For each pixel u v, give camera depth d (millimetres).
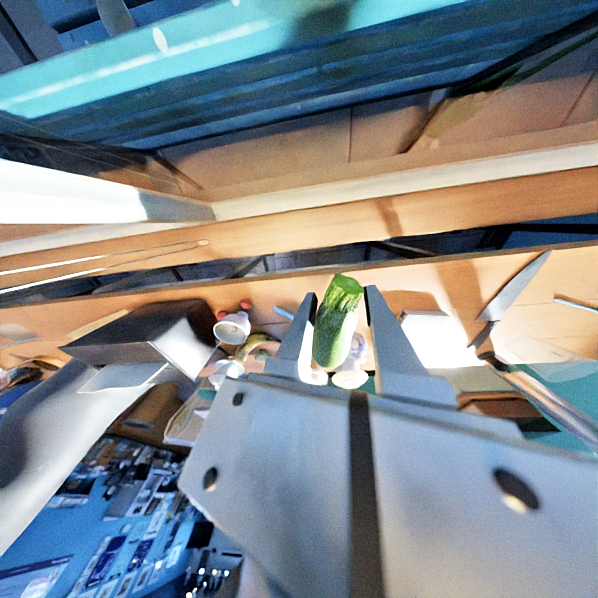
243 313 351
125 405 356
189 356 280
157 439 2642
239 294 327
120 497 3468
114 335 238
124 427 2211
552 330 365
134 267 660
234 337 334
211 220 479
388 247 657
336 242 568
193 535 5269
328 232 548
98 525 3193
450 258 278
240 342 318
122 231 544
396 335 73
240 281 319
